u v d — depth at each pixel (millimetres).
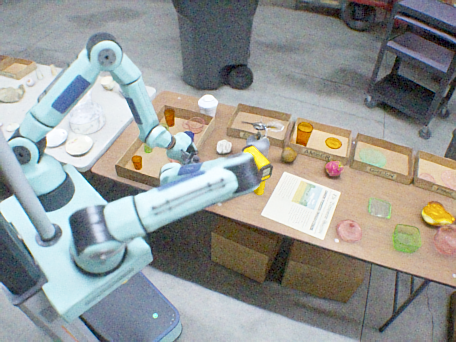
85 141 1775
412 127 3126
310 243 1392
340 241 1394
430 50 2838
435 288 2009
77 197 1154
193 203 862
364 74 3767
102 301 1685
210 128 1812
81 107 1907
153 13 4856
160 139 1248
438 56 2766
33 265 916
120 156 1714
